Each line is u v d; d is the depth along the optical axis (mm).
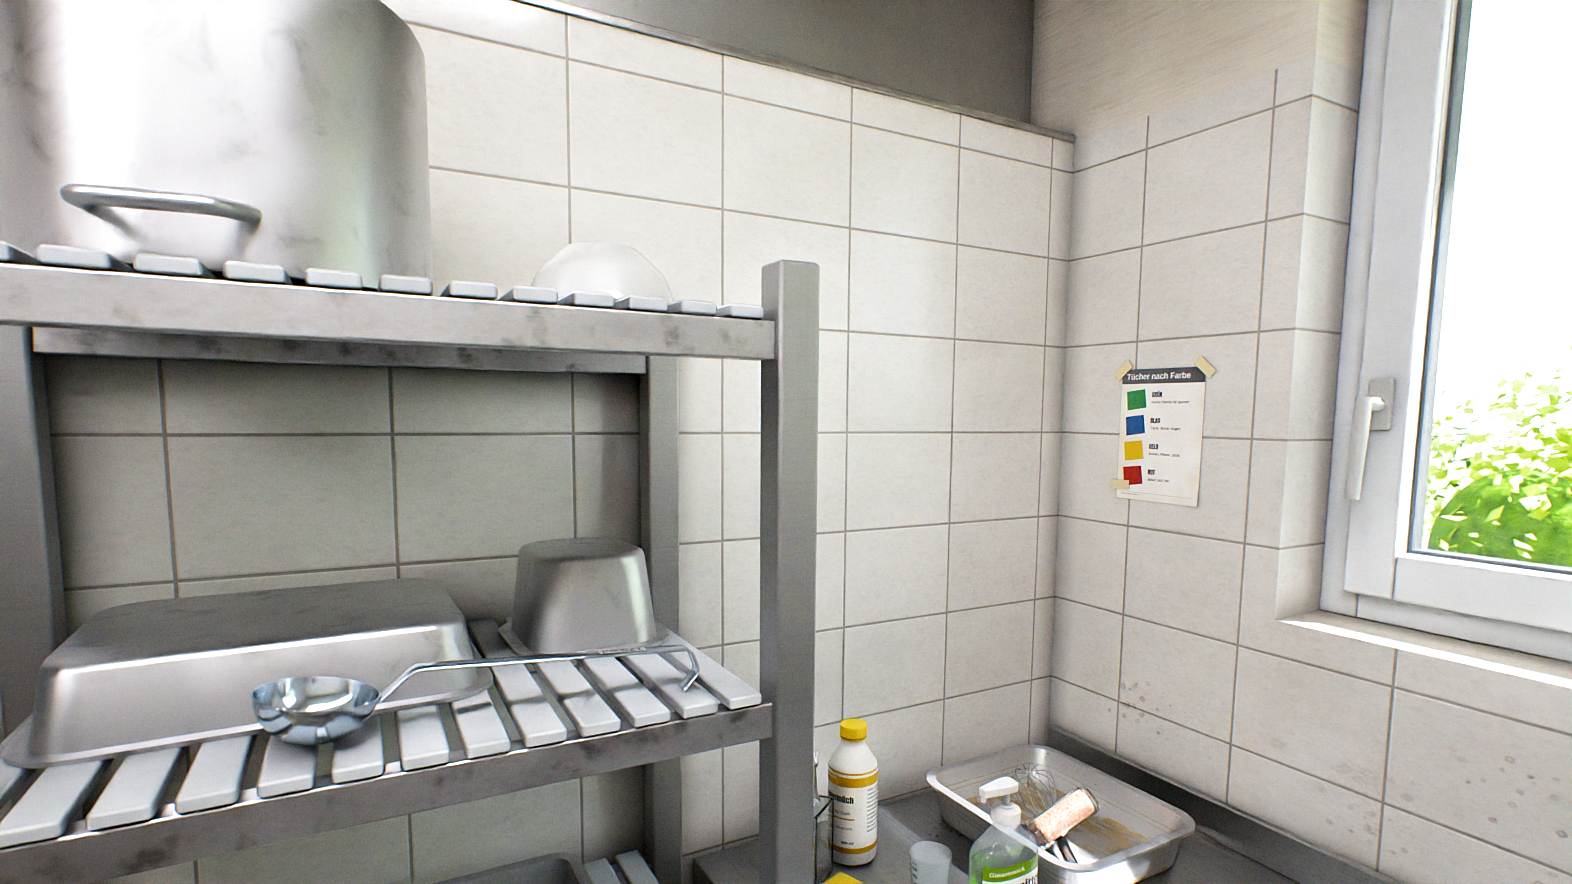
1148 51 1233
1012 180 1306
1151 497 1260
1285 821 1095
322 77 558
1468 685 907
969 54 1368
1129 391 1287
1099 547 1355
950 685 1341
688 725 675
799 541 704
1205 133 1157
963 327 1283
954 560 1319
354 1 575
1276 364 1081
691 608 1092
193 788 515
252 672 611
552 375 971
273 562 845
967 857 1124
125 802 496
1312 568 1135
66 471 756
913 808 1264
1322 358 1097
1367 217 1077
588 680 1029
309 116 553
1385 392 1040
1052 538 1429
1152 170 1235
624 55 978
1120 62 1278
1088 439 1366
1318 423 1107
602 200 981
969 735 1373
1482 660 922
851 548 1214
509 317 574
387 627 666
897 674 1282
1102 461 1342
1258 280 1098
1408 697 960
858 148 1156
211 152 519
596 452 1007
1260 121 1087
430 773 576
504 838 993
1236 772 1155
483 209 915
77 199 470
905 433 1245
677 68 1012
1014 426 1358
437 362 867
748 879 1065
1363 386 1070
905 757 1306
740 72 1055
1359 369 1093
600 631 819
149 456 785
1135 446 1281
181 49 507
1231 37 1117
